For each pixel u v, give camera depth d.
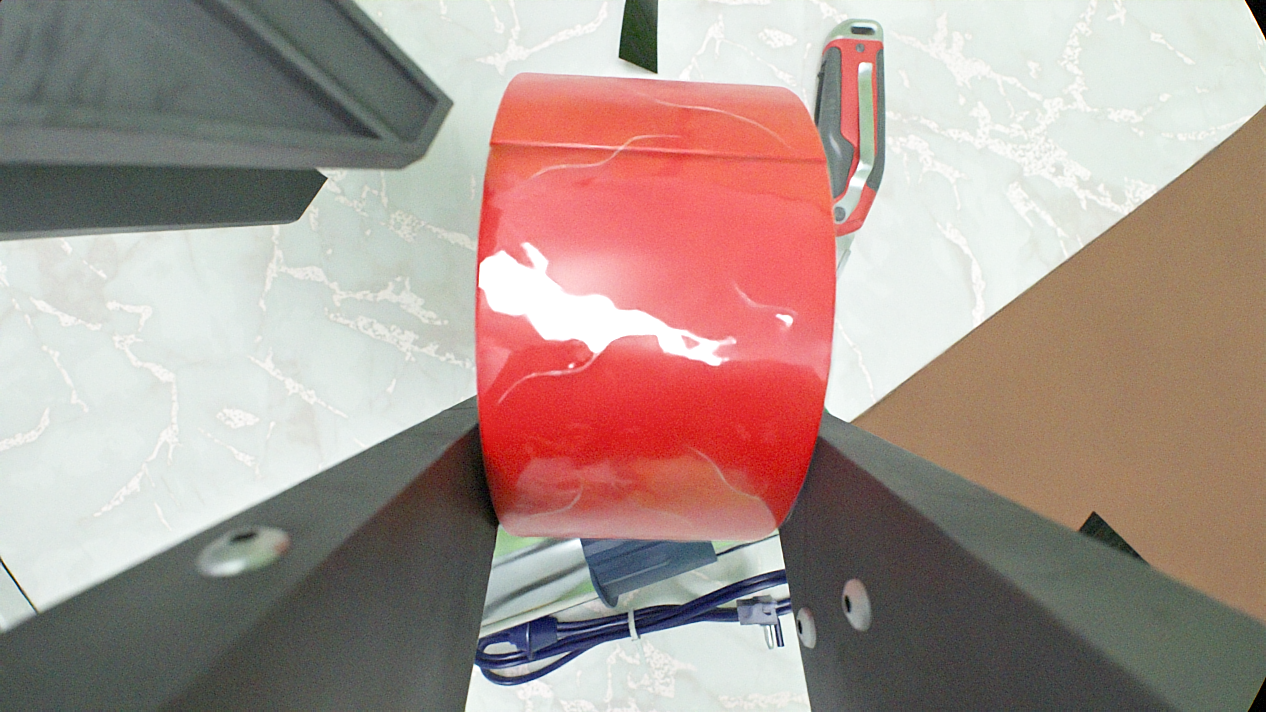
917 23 0.260
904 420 0.255
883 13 0.259
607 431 0.077
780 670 0.255
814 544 0.080
